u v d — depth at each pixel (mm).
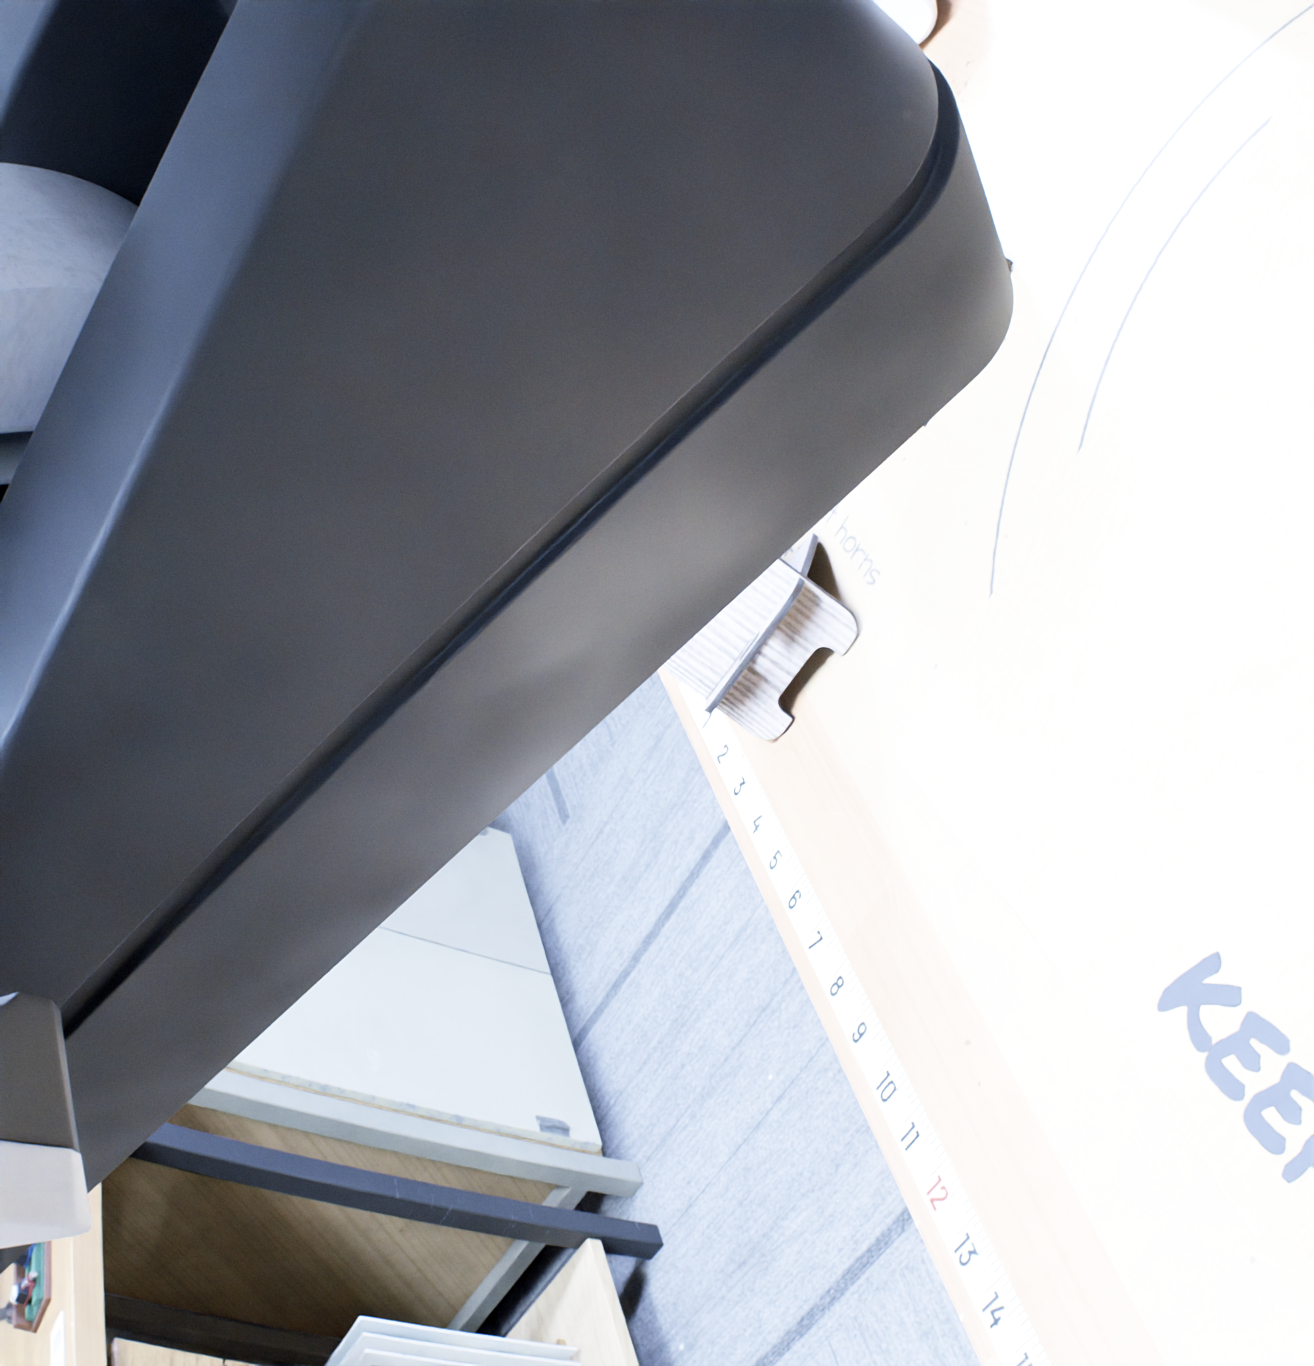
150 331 79
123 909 98
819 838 613
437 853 118
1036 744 516
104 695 87
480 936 2474
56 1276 1531
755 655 633
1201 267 512
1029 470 572
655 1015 2318
